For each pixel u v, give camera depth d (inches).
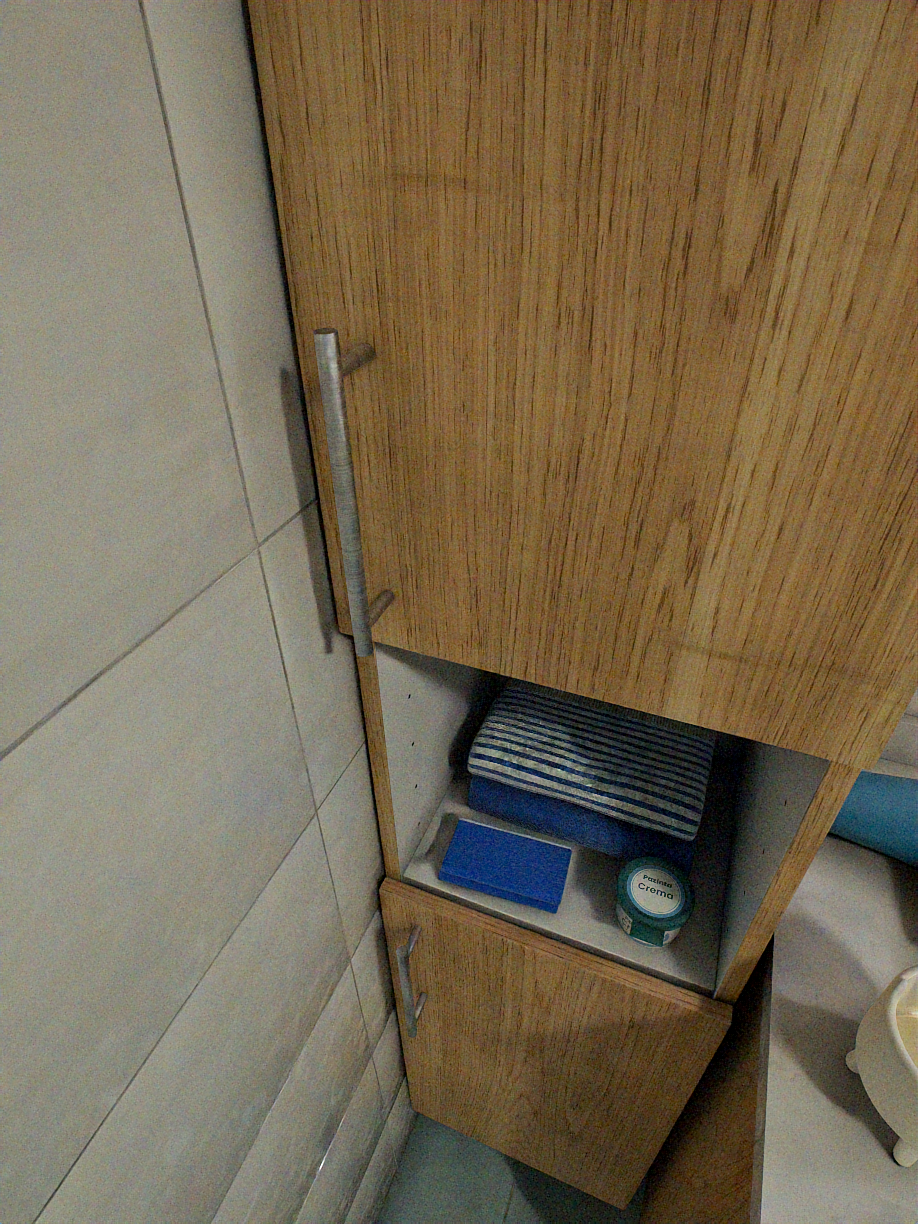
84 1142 14.31
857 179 9.64
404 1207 43.58
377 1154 38.90
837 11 8.75
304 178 12.63
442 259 12.52
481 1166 45.30
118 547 11.74
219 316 12.72
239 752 16.62
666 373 12.17
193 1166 18.98
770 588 13.76
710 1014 23.85
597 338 12.28
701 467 12.89
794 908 24.46
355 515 14.83
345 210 12.68
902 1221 17.40
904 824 24.23
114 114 9.81
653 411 12.64
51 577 10.62
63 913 12.38
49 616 10.75
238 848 17.54
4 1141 12.19
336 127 11.90
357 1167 35.41
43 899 11.87
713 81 9.63
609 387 12.70
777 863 19.59
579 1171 38.44
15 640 10.28
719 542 13.61
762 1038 21.83
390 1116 39.81
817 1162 18.46
